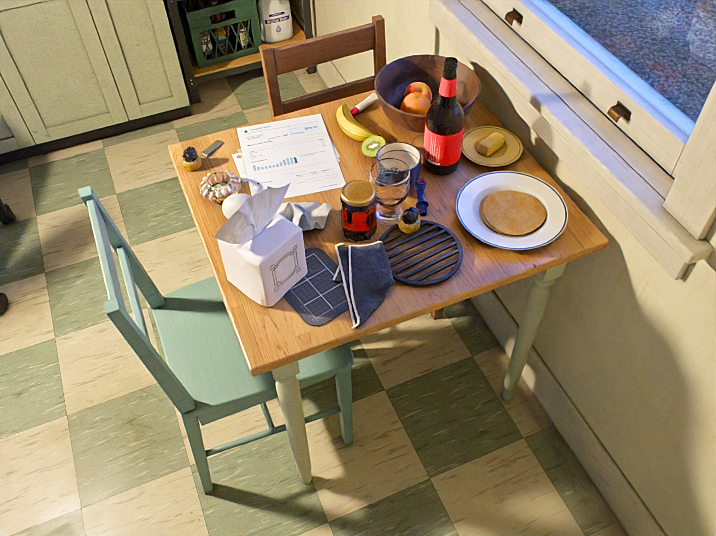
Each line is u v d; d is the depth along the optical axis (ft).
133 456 6.237
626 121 4.391
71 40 7.903
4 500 5.990
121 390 6.690
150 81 8.686
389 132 5.369
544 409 6.441
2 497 6.008
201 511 5.894
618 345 5.015
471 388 6.633
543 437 6.284
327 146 5.256
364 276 4.334
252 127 5.435
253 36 9.503
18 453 6.277
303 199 4.893
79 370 6.849
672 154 4.098
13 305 7.405
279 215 4.157
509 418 6.416
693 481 4.680
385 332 7.083
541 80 4.859
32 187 8.638
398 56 7.192
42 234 8.094
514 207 4.738
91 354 6.972
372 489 5.994
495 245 4.469
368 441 6.291
